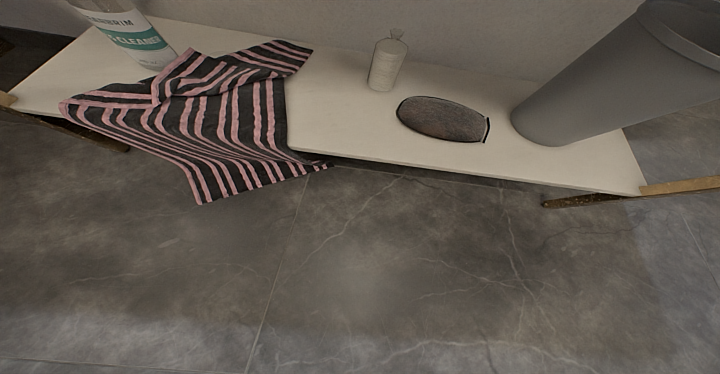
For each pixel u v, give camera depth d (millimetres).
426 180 625
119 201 505
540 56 511
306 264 494
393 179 614
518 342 476
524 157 431
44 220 471
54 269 436
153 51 368
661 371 484
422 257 530
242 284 463
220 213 520
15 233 455
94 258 452
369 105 443
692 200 709
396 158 395
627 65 273
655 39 246
